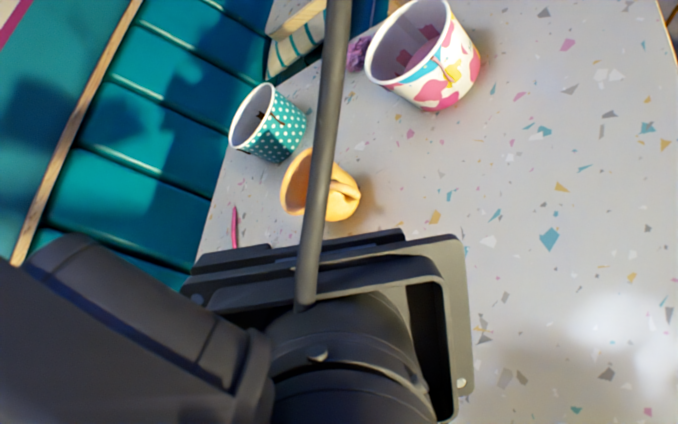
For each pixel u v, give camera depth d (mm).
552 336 254
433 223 358
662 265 223
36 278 68
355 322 131
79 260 76
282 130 546
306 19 779
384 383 106
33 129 1032
